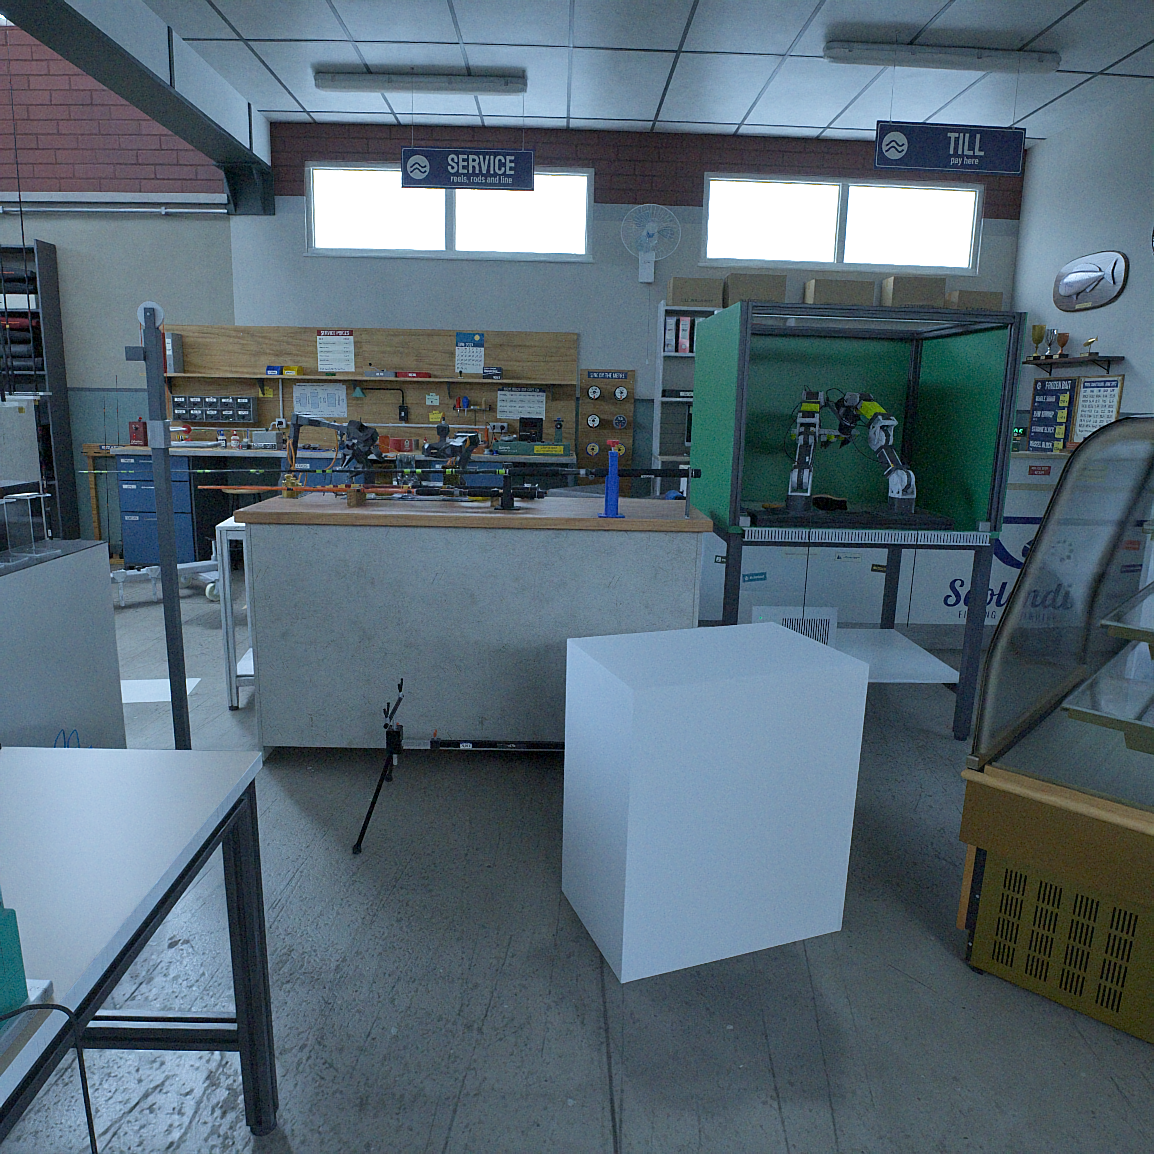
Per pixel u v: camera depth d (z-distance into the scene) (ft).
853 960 6.520
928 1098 5.189
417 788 9.265
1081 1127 4.967
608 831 6.292
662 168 19.925
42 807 3.819
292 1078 5.239
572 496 17.281
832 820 6.623
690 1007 5.975
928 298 19.767
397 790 9.204
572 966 6.391
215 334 20.447
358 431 11.035
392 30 14.469
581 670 6.655
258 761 4.452
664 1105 5.114
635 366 20.870
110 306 20.318
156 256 20.103
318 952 6.466
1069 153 18.247
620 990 6.137
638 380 20.942
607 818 6.298
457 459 18.982
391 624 9.512
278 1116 4.949
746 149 19.870
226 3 13.480
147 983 6.046
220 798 3.966
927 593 14.963
